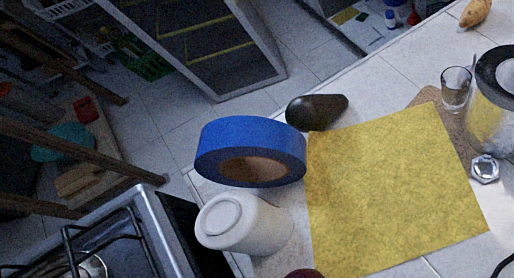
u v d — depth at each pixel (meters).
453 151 0.432
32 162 1.414
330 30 1.978
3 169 1.299
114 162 1.195
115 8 1.103
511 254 0.356
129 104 1.689
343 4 1.917
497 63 0.353
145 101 1.698
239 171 0.373
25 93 1.753
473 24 0.562
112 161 1.189
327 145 0.445
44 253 0.314
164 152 1.514
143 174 1.316
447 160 0.425
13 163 1.342
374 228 0.376
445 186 0.404
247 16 1.404
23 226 1.328
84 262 0.320
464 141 0.443
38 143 0.980
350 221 0.382
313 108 0.409
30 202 1.086
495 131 0.363
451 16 0.603
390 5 1.938
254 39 1.457
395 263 0.356
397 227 0.376
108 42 1.774
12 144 1.364
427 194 0.398
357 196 0.399
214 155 0.306
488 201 0.396
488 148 0.408
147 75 1.730
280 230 0.351
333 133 0.456
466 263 0.356
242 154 0.317
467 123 0.412
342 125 0.467
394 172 0.417
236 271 0.357
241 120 0.318
